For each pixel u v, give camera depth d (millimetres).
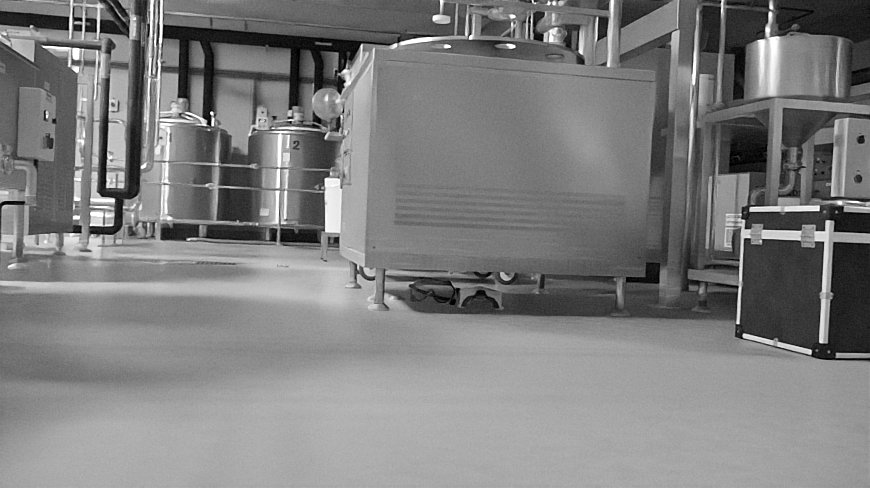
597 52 3940
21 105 3538
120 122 6592
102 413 1168
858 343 2023
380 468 966
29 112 3545
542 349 1972
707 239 4474
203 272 4050
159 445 1021
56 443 1010
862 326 2024
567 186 2734
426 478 936
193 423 1135
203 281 3513
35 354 1610
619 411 1329
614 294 3796
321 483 902
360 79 2985
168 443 1031
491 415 1261
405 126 2624
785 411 1385
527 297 3425
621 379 1618
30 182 3165
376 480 921
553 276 5019
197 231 9690
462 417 1240
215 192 8627
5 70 3352
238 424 1140
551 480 949
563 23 3166
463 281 4224
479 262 2686
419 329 2243
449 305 2942
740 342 2266
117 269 3997
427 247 2650
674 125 3180
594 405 1366
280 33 9805
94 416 1149
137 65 5458
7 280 3159
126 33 8745
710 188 4464
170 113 9595
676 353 2004
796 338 2102
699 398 1463
